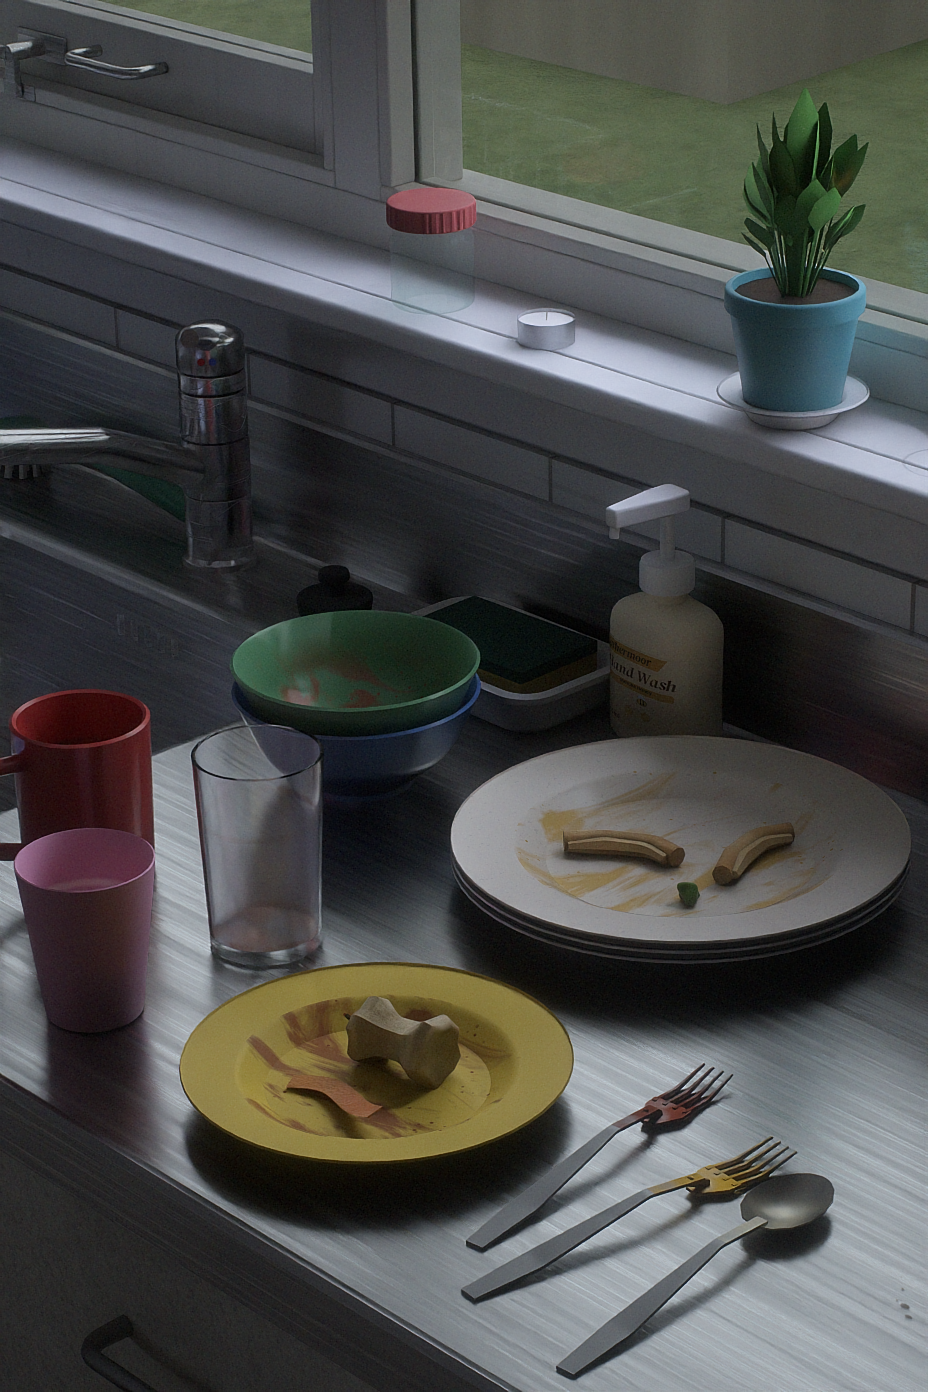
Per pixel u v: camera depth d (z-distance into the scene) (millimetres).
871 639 2033
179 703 2381
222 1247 1636
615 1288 1582
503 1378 1519
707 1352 1535
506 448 2242
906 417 2066
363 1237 1624
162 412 2494
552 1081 1715
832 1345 1538
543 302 2285
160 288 2467
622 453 2158
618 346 2198
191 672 2360
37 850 1813
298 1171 1678
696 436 2070
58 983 1792
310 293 2312
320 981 1814
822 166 2013
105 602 2413
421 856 1986
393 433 2324
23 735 1919
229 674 2328
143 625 2387
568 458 2214
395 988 1808
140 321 2500
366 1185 1666
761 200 2042
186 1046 1751
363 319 2270
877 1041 1783
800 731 2101
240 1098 1710
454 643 2086
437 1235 1625
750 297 2036
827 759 2089
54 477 2568
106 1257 1747
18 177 2588
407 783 2066
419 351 2237
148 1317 1734
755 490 2081
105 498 2526
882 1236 1617
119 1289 1747
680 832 1971
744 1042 1785
